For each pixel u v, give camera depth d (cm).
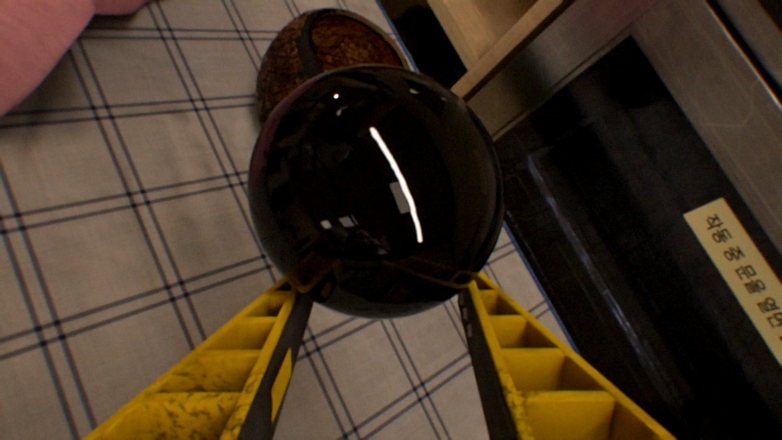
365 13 40.7
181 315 22.6
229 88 29.8
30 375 18.8
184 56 29.0
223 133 28.1
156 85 27.2
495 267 35.6
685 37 35.6
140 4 27.9
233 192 26.8
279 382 9.7
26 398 18.4
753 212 35.4
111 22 27.4
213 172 26.7
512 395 8.3
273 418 9.2
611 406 8.3
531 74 44.8
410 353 28.4
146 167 24.8
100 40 26.5
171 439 8.6
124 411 8.1
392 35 41.4
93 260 21.7
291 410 23.4
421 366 28.4
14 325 19.2
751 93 33.6
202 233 24.9
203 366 9.7
